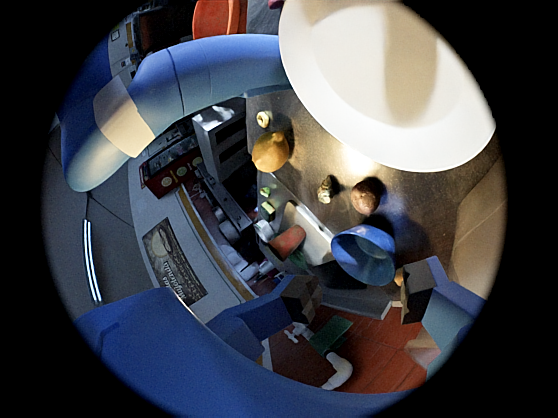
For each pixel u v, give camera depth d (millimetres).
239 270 2222
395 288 225
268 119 282
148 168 2246
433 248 121
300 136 251
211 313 1797
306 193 340
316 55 99
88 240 715
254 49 96
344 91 110
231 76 107
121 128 61
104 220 1281
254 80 129
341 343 251
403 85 60
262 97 256
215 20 369
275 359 369
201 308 1811
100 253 896
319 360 244
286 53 110
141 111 69
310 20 64
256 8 90
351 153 188
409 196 139
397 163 100
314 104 139
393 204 168
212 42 72
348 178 219
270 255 1294
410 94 60
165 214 2551
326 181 244
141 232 2270
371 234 177
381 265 214
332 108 130
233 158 2063
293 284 55
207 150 1613
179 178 2755
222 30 473
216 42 74
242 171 2489
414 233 149
